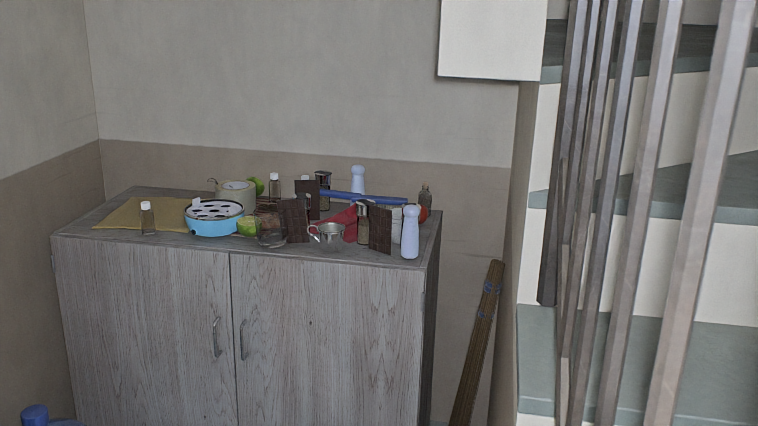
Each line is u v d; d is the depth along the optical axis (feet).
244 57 6.663
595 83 2.120
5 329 6.040
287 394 6.066
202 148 7.062
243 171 7.069
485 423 7.580
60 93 6.524
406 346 5.696
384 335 5.698
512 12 3.005
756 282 3.218
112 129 7.166
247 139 6.943
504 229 6.792
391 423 5.979
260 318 5.851
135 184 7.336
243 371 6.065
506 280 5.204
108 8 6.735
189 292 5.886
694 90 3.679
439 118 6.534
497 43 3.060
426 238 6.087
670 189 3.354
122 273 5.940
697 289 1.049
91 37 6.866
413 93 6.497
